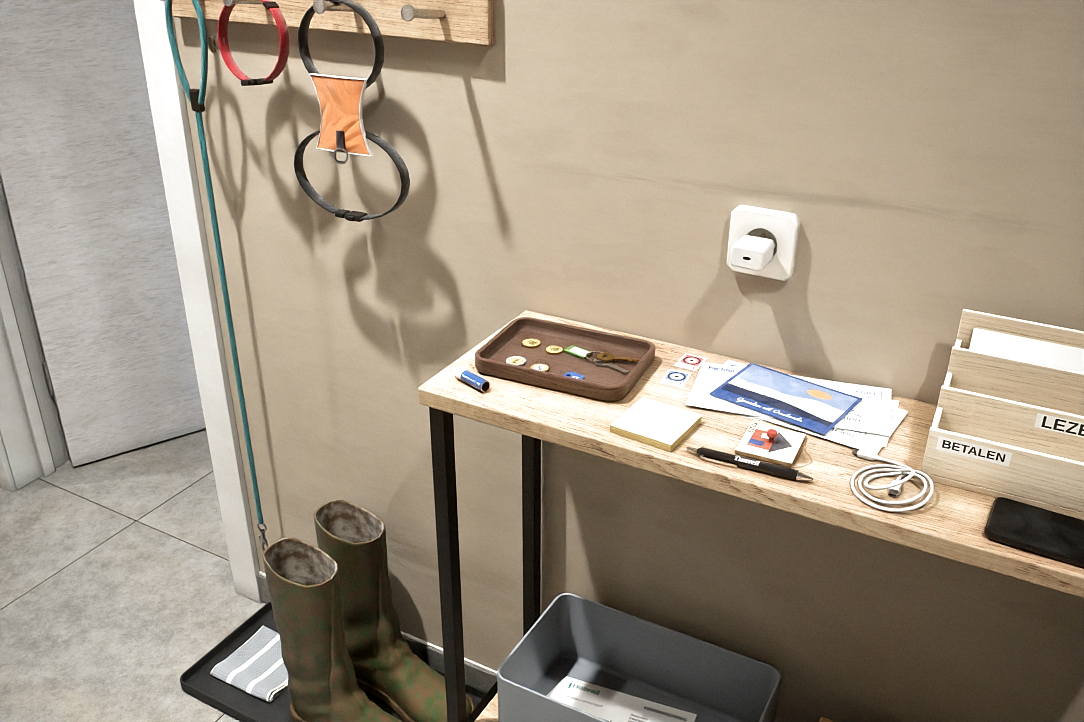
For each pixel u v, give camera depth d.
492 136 1.324
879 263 1.137
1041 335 1.048
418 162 1.402
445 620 1.364
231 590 2.070
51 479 2.435
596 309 1.354
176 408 2.574
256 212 1.602
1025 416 0.994
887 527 0.961
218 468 1.913
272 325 1.692
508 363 1.237
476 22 1.247
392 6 1.298
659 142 1.210
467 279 1.443
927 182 1.075
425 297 1.497
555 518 1.548
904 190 1.090
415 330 1.534
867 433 1.100
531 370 1.191
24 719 1.750
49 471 2.449
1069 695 1.235
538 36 1.233
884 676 1.362
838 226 1.143
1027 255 1.053
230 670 1.841
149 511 2.319
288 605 1.570
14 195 2.160
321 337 1.644
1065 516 0.950
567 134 1.268
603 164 1.260
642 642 1.507
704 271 1.251
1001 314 1.092
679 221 1.240
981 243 1.072
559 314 1.388
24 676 1.844
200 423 2.630
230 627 1.970
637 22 1.163
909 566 1.275
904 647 1.327
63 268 2.278
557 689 1.527
